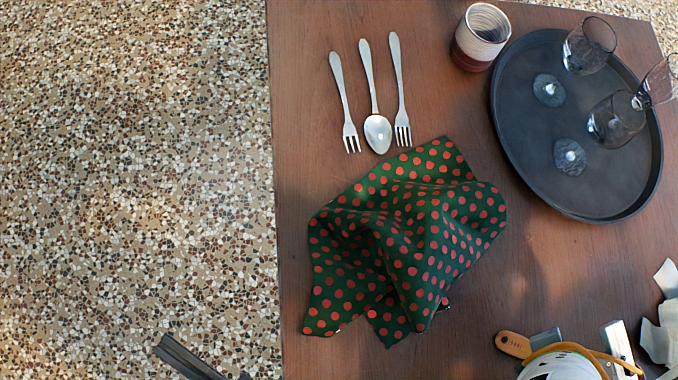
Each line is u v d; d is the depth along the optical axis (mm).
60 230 1547
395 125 818
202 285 1510
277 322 1485
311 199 790
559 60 855
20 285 1504
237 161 1602
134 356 1457
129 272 1517
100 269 1519
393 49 848
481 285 758
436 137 816
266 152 1610
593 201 788
